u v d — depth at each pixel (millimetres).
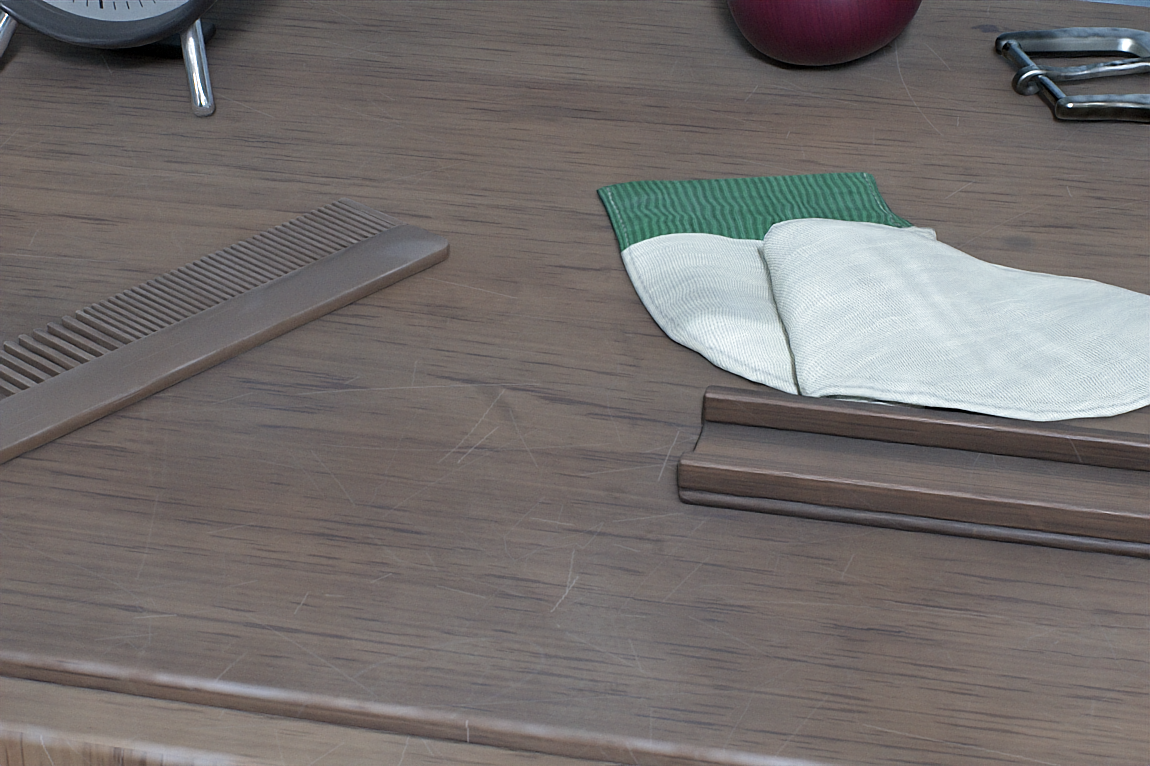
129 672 534
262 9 834
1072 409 622
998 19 833
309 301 660
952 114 770
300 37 815
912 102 777
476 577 564
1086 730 520
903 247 663
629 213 706
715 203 711
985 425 597
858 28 770
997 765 510
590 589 560
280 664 536
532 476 598
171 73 790
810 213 708
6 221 706
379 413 622
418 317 662
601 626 549
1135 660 540
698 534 579
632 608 554
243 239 697
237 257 682
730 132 757
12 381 628
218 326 648
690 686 531
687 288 659
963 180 732
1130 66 784
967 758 512
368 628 547
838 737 517
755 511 585
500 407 624
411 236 690
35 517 582
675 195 715
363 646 542
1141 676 535
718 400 608
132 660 537
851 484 577
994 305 656
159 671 534
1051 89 768
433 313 664
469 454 606
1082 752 514
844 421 604
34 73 790
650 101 775
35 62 797
